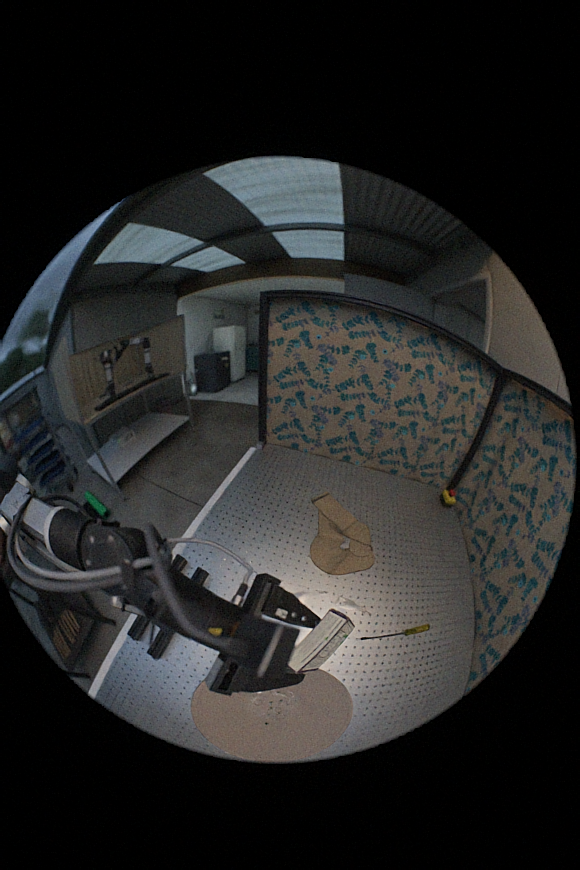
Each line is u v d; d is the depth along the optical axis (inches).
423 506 24.26
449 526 20.07
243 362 175.47
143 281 47.00
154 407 111.13
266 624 3.30
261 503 25.41
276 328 23.71
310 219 20.93
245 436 92.77
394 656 7.68
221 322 149.56
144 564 3.74
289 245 43.47
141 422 88.01
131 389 49.21
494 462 13.90
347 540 20.79
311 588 16.09
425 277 26.79
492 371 11.28
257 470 30.74
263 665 2.17
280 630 2.99
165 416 92.61
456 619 7.84
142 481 63.77
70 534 2.72
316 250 46.14
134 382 65.90
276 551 19.77
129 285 45.06
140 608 3.01
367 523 22.68
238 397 138.72
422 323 13.93
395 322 16.75
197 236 26.80
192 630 2.28
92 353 45.06
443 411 20.73
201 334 131.11
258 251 50.34
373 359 21.82
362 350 21.50
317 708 3.74
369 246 30.45
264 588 6.07
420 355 18.01
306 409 30.49
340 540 19.94
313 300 19.29
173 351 70.52
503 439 11.77
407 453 27.35
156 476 66.92
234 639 2.72
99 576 2.43
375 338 19.76
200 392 152.81
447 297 21.90
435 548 17.63
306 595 15.19
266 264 63.70
